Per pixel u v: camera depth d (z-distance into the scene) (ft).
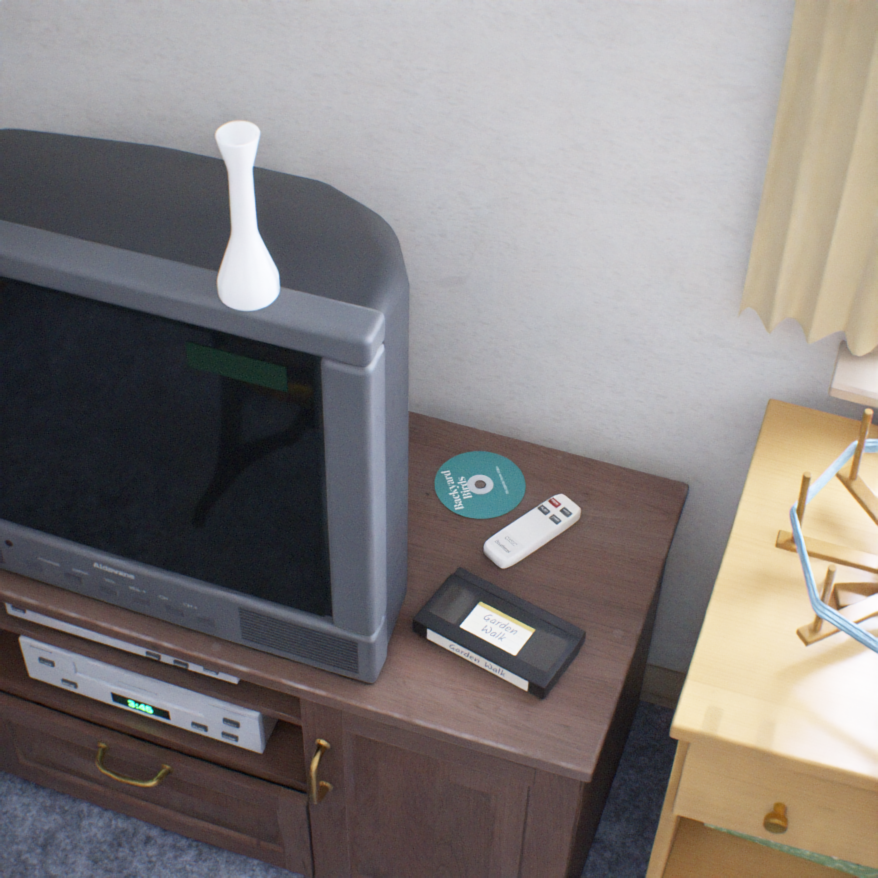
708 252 6.733
